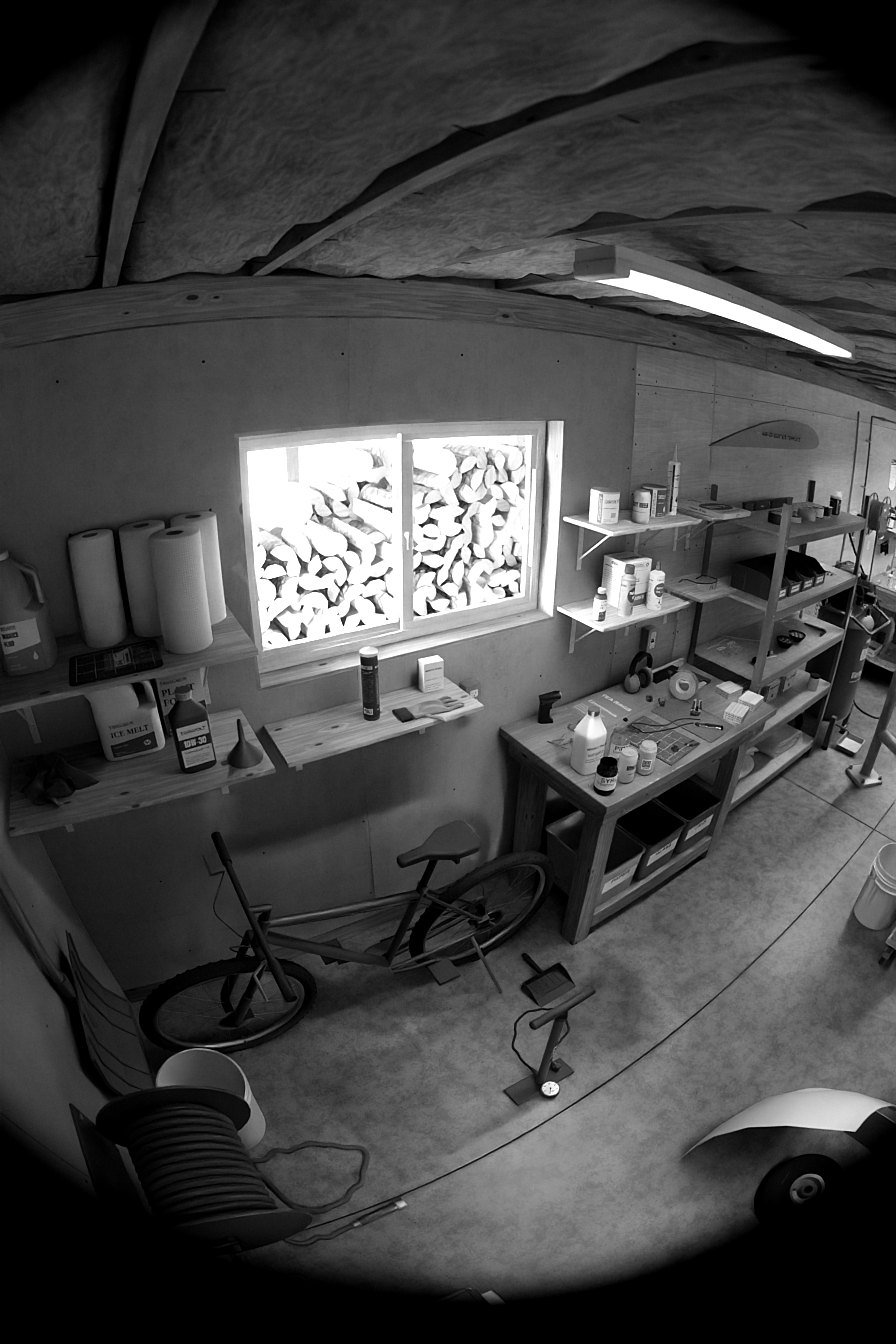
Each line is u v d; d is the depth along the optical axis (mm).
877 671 4809
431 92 418
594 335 2049
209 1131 792
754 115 379
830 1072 1538
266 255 1176
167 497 1522
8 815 1273
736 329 2295
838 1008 1830
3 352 1129
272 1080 1719
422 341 1762
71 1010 1110
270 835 2055
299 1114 1591
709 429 2623
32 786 1307
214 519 1488
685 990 2110
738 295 1150
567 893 2535
